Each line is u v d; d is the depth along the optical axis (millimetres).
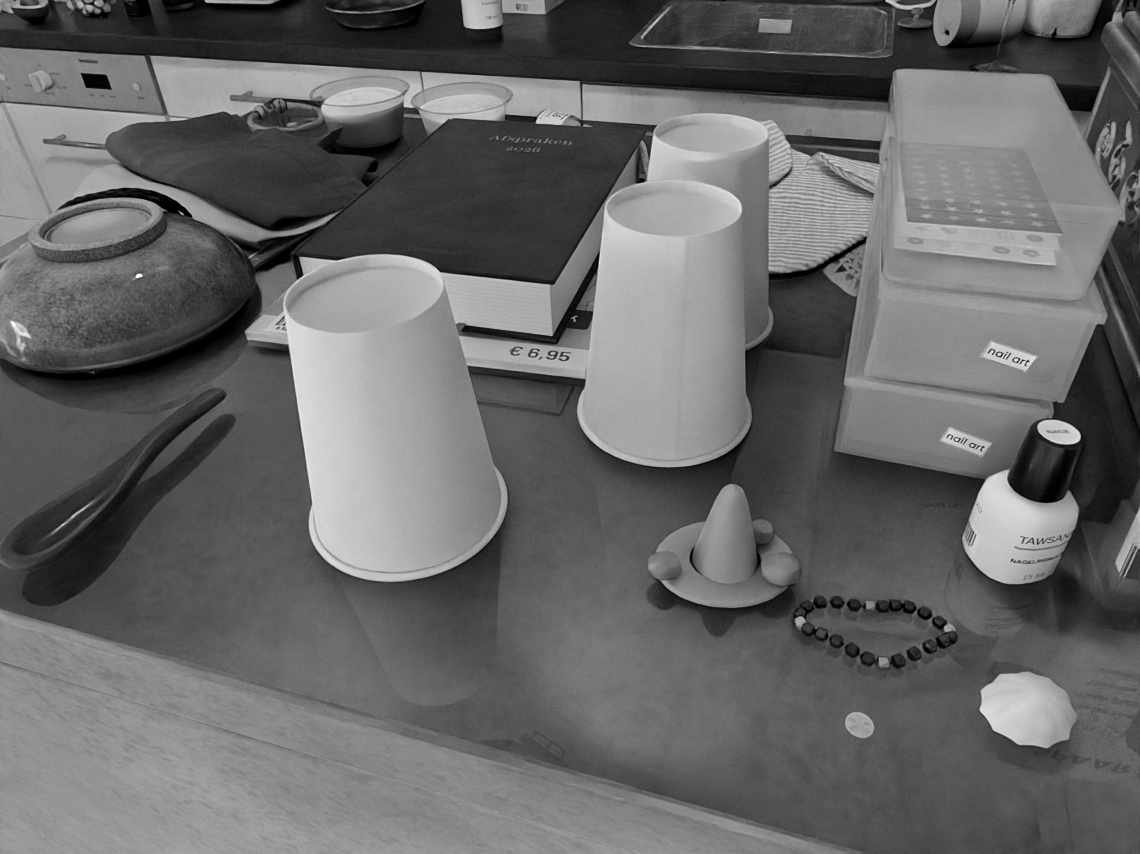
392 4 1734
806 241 568
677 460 395
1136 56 493
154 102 1751
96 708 375
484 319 482
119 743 393
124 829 475
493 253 477
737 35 1732
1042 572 331
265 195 618
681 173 421
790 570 325
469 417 337
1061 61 1315
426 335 302
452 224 509
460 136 633
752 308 465
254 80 1647
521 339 479
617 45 1475
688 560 344
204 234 524
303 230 610
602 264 371
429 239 494
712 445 398
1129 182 483
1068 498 319
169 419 415
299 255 486
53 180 1973
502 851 335
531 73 1450
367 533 336
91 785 445
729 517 320
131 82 1738
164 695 343
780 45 1718
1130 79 490
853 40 1672
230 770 371
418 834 351
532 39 1527
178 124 691
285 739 333
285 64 1606
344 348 291
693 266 346
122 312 469
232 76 1657
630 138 618
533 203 530
